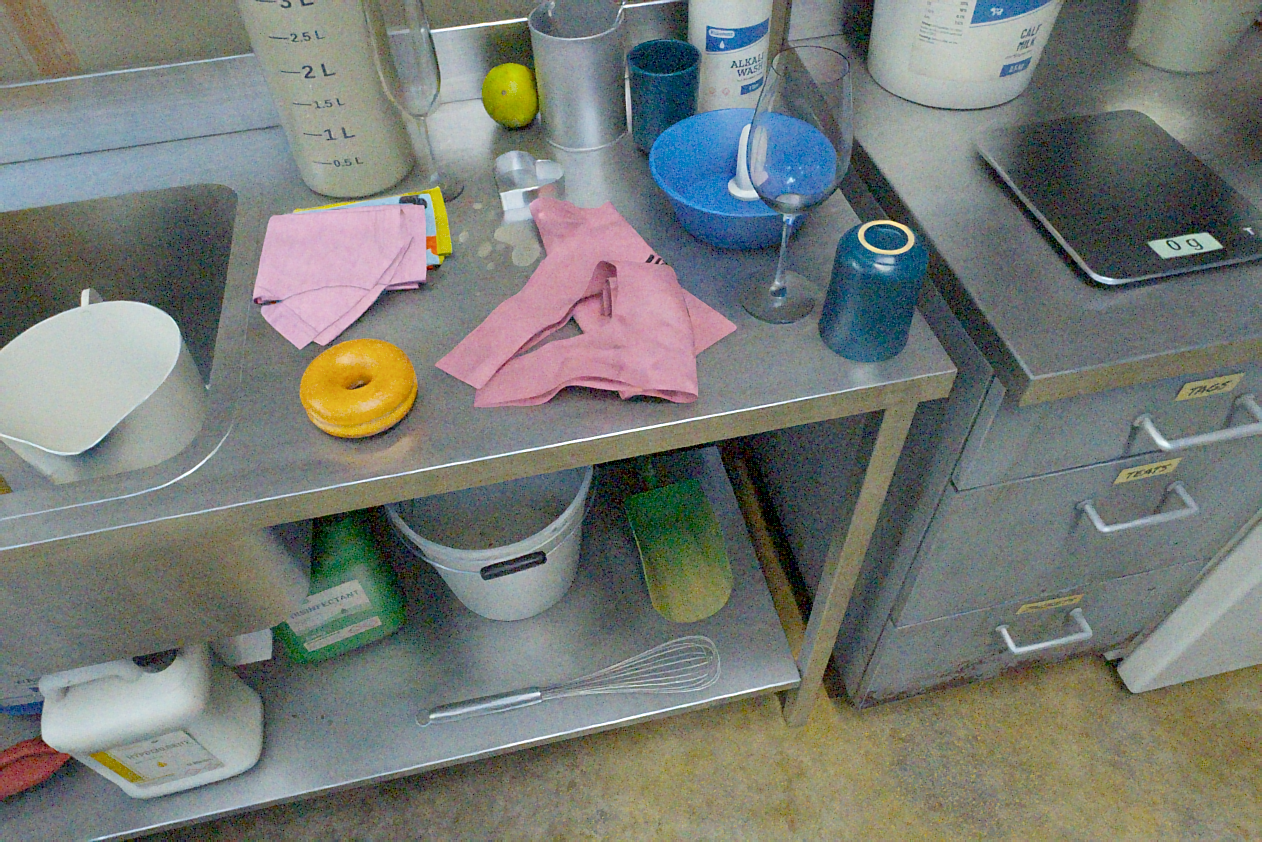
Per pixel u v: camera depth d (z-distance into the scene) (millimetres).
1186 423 842
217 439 693
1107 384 710
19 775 1150
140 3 896
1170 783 1322
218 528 666
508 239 855
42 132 959
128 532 647
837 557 989
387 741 1205
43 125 954
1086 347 703
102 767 1056
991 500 875
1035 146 866
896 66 950
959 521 895
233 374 741
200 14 916
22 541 635
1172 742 1362
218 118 990
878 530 1065
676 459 1518
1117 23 1071
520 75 946
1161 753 1351
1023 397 700
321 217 837
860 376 717
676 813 1317
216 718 1070
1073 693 1419
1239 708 1394
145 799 1164
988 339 735
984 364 749
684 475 1495
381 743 1204
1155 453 875
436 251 827
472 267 828
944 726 1391
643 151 952
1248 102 940
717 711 1419
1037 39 902
